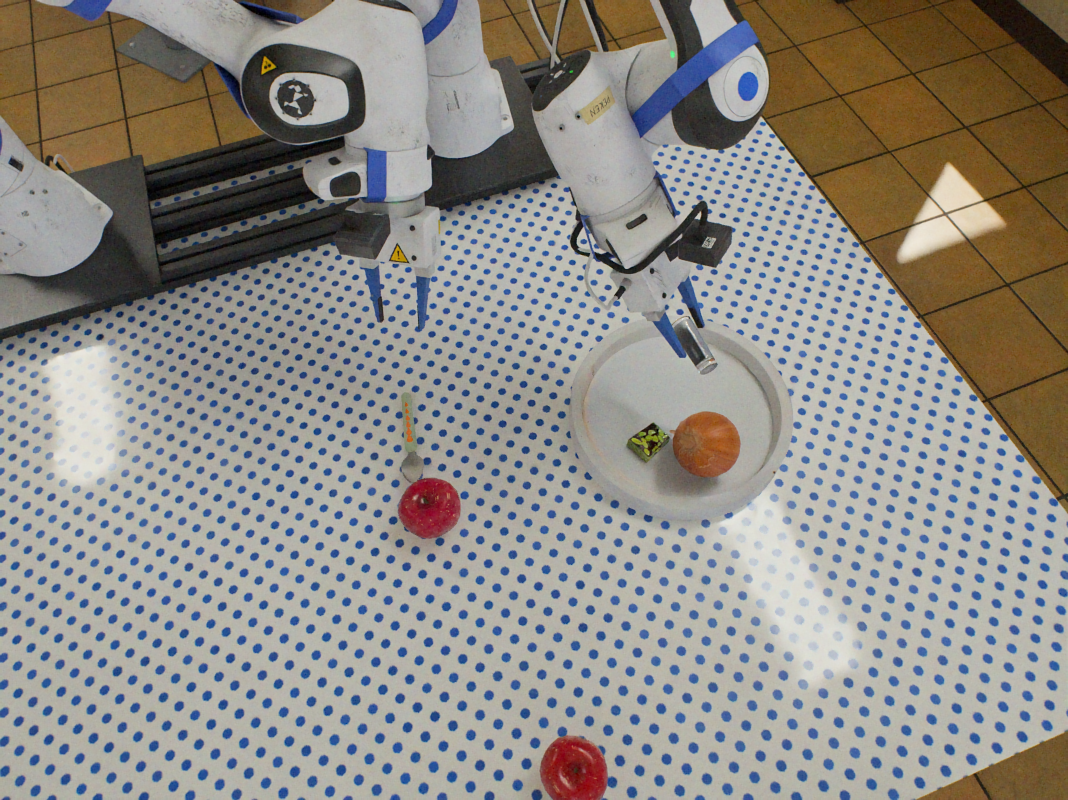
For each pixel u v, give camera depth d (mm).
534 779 781
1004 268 2190
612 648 843
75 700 836
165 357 1058
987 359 2041
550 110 653
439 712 816
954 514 906
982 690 808
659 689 820
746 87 612
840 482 931
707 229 706
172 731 816
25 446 996
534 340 1051
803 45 2711
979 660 823
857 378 1003
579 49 2747
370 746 802
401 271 1120
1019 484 921
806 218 1143
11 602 893
